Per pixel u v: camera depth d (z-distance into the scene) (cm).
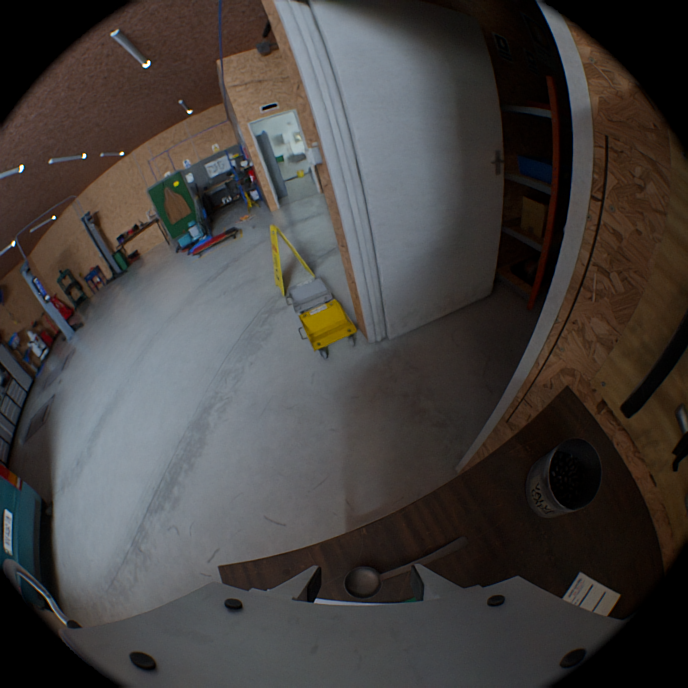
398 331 158.6
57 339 532.9
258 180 448.8
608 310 18.5
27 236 272.1
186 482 122.7
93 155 272.2
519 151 104.9
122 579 70.4
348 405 137.9
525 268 153.3
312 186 569.4
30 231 266.9
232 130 574.5
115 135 268.5
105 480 128.8
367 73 56.0
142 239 681.6
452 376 133.2
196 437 144.3
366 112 69.0
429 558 20.6
